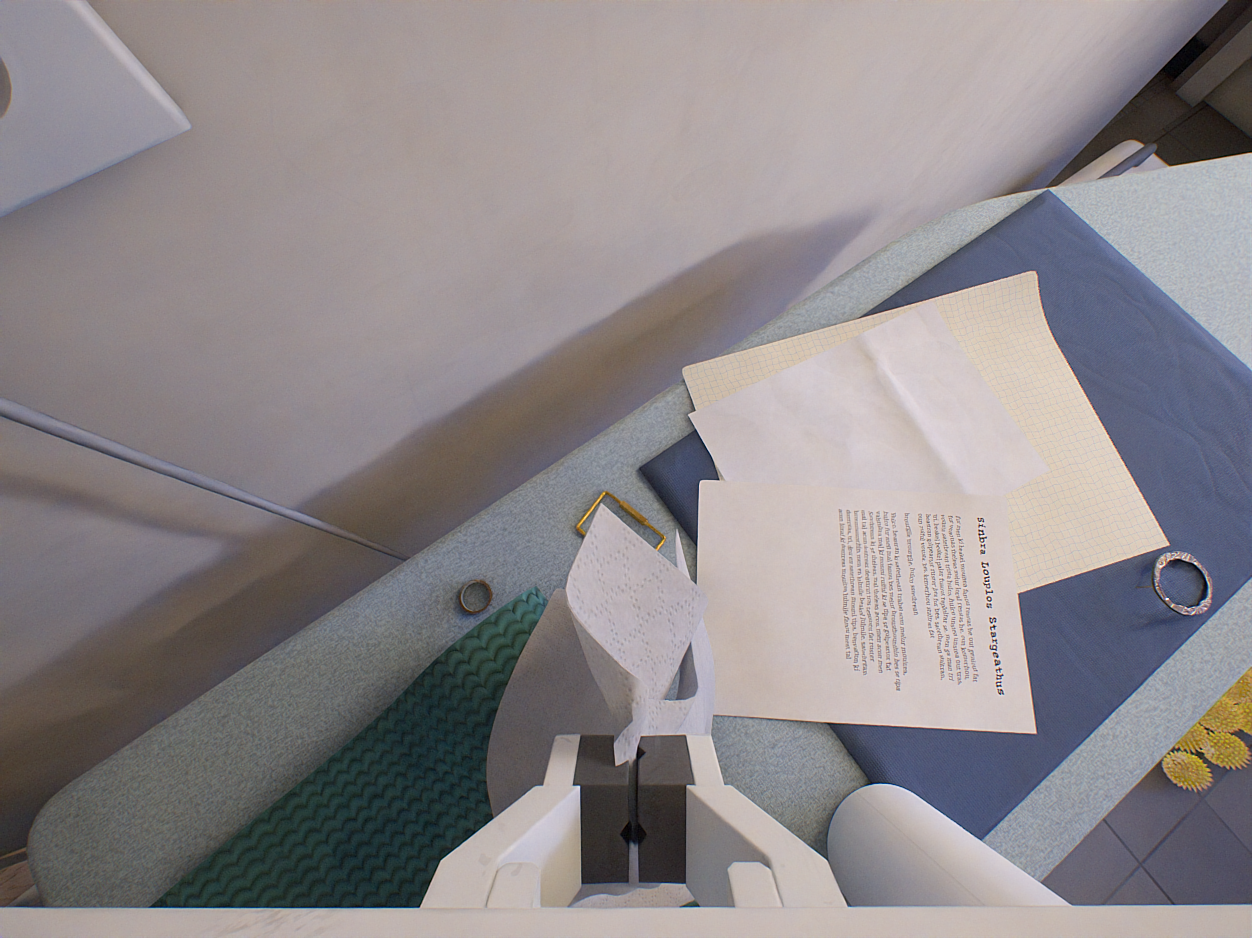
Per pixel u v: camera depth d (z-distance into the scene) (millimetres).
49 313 198
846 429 374
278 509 344
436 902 65
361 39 187
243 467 335
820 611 338
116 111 155
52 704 431
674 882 89
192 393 266
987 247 420
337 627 335
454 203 268
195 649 509
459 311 338
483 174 264
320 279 257
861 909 56
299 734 318
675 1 250
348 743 297
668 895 242
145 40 155
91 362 222
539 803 83
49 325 201
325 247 244
